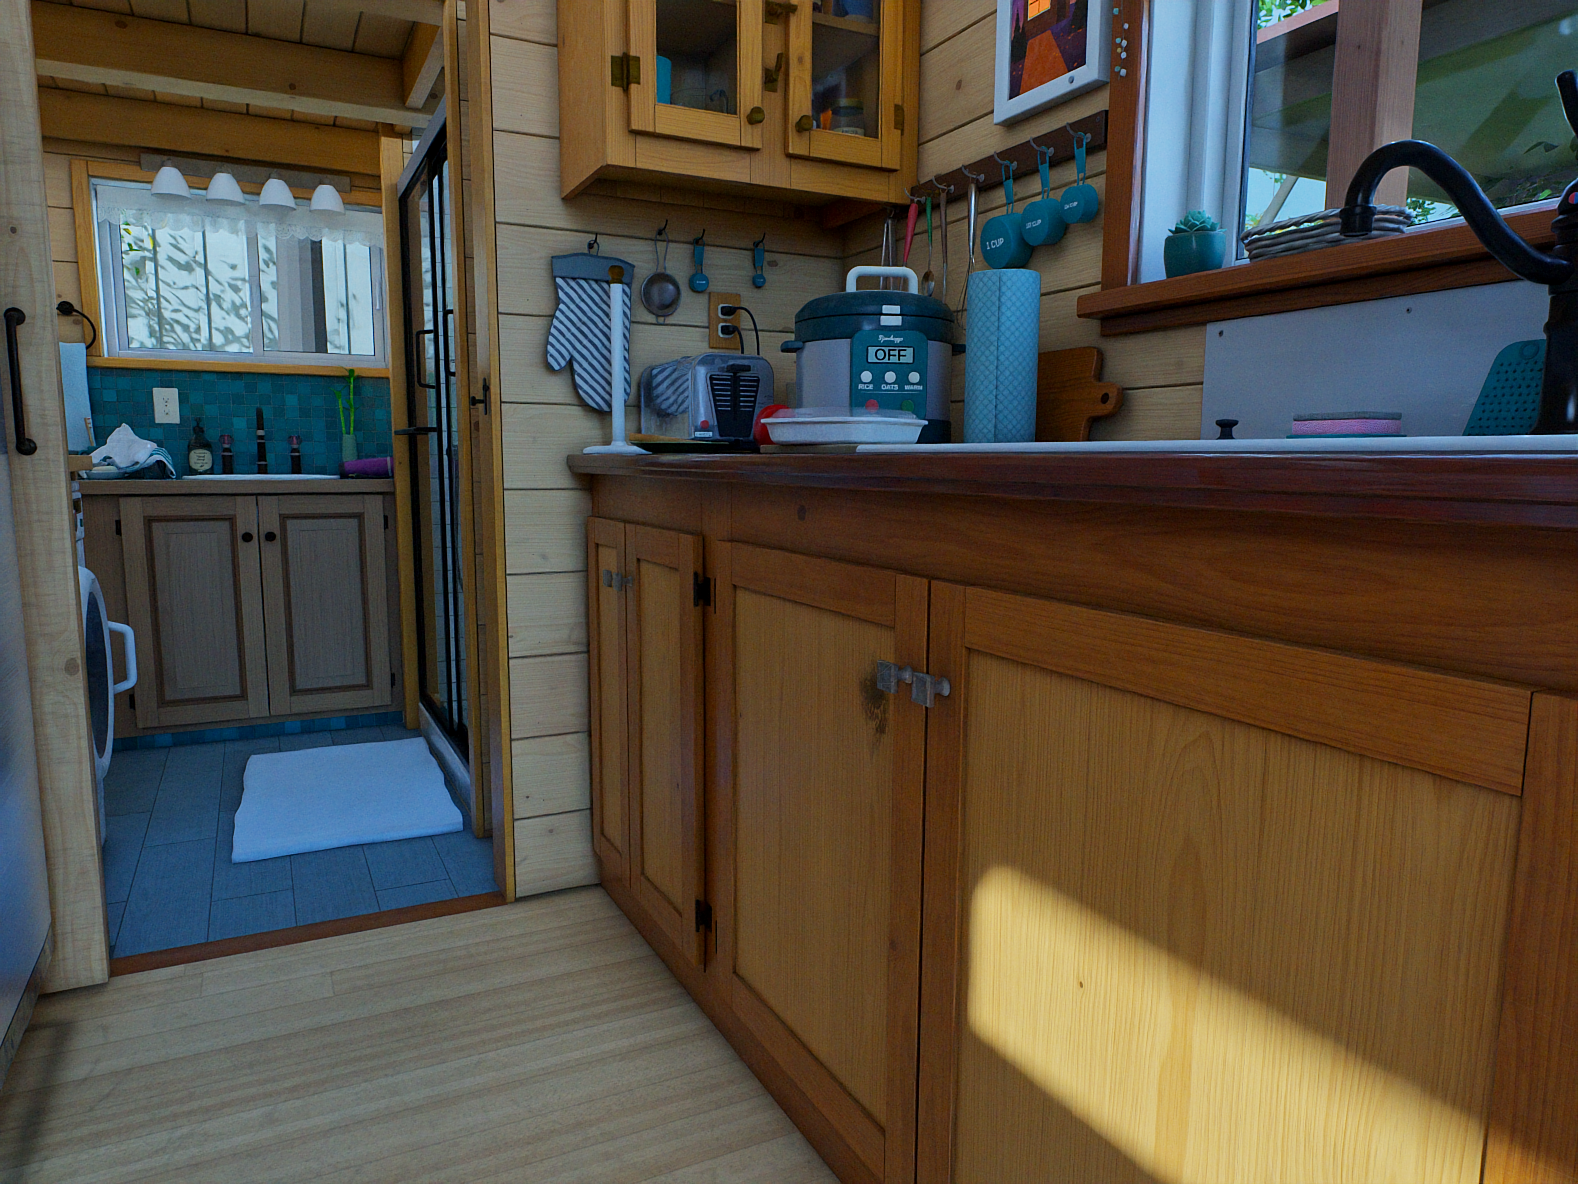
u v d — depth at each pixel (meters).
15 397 1.613
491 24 1.949
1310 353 1.318
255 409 3.646
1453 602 0.606
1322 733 0.663
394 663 3.545
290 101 2.952
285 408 3.689
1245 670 0.713
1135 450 0.793
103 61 2.699
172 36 2.759
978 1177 1.036
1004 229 1.749
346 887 2.225
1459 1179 0.608
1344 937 0.665
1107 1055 0.863
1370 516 0.602
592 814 2.194
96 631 2.277
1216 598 0.756
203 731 3.323
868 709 1.174
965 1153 1.054
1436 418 1.183
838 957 1.272
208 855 2.397
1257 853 0.720
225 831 2.550
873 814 1.179
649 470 1.689
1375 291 1.226
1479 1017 0.592
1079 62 1.626
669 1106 1.489
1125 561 0.833
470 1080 1.548
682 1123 1.452
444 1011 1.740
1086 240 1.660
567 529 2.128
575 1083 1.542
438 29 2.475
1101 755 0.850
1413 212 1.235
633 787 1.933
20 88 1.606
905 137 2.036
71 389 3.334
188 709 3.266
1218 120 1.556
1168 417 1.532
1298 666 0.676
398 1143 1.406
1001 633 0.946
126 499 3.125
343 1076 1.556
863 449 1.144
